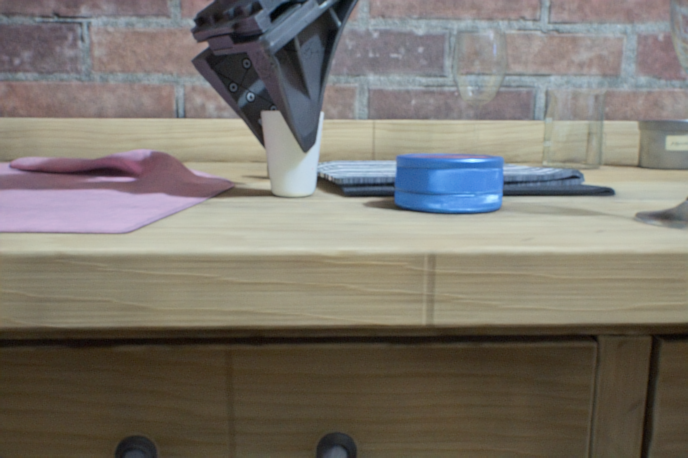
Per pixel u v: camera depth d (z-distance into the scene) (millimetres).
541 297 240
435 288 238
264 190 445
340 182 414
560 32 809
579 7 803
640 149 723
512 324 242
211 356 275
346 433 284
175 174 474
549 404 285
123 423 279
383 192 399
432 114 820
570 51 812
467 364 280
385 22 797
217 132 793
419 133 803
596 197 409
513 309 240
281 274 234
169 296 234
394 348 277
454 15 799
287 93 362
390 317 239
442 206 324
